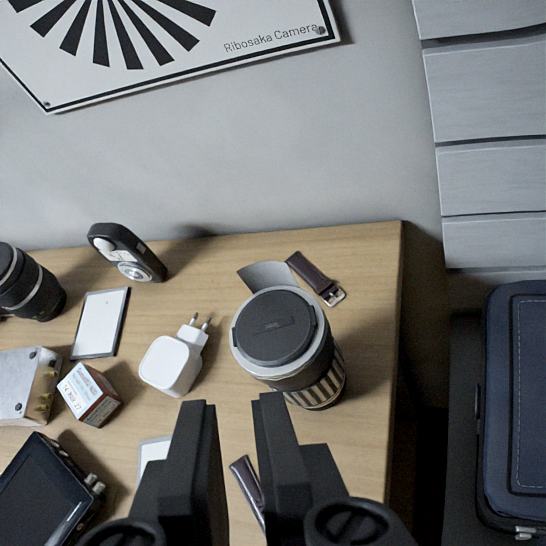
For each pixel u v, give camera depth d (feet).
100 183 1.882
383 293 1.585
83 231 2.259
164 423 1.705
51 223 2.252
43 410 1.892
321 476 0.270
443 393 3.307
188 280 1.970
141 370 1.726
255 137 1.494
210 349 1.767
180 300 1.938
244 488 1.472
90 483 1.668
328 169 1.557
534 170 1.257
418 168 1.473
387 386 1.442
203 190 1.787
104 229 1.777
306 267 1.741
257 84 1.314
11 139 1.739
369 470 1.357
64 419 1.904
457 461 1.963
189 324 1.787
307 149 1.496
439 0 0.903
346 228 1.763
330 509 0.213
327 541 0.188
